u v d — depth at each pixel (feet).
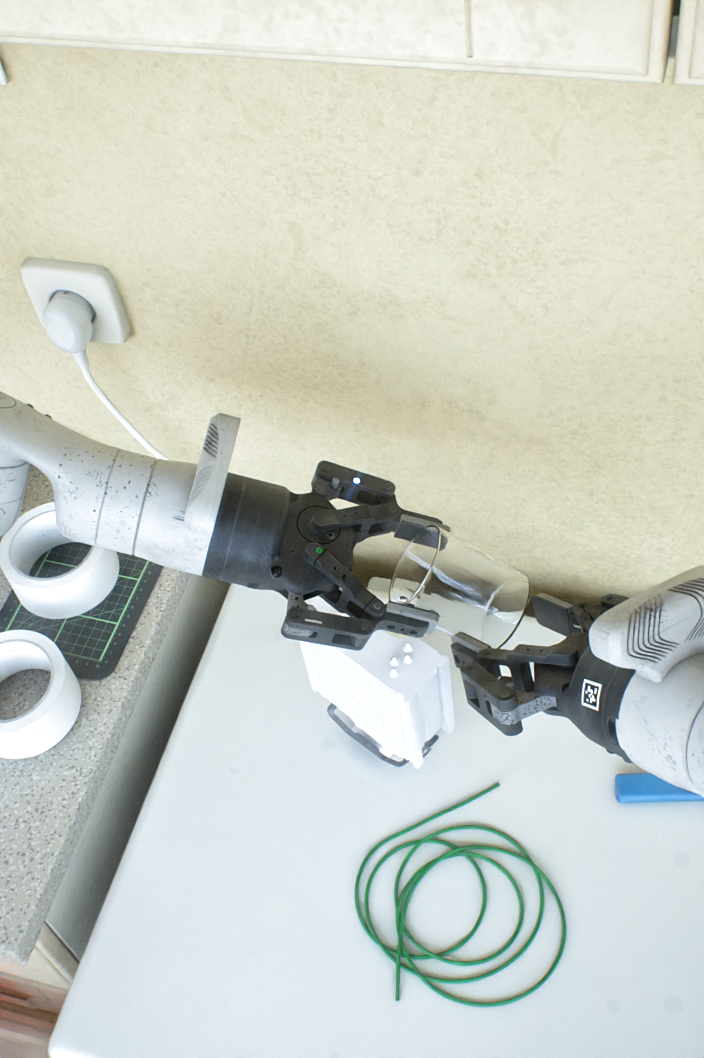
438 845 3.405
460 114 2.715
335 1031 3.150
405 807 3.481
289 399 3.644
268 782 3.574
